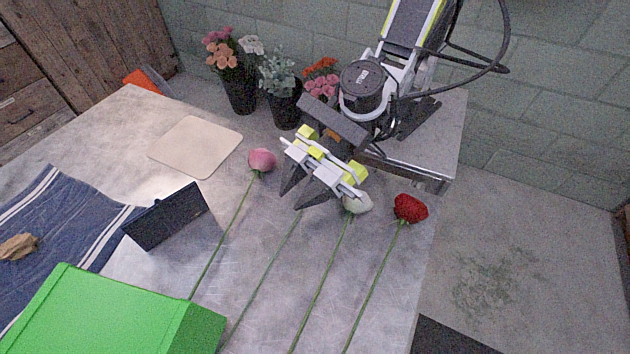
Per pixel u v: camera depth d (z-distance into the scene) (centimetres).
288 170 48.1
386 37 47.9
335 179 42.3
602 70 120.4
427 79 66.7
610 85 122.7
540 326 127.0
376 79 38.6
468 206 165.2
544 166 161.9
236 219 56.5
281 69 165.5
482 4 122.7
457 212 162.7
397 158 70.1
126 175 63.0
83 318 32.3
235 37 194.9
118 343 30.6
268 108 217.5
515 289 136.7
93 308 32.9
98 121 73.7
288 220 56.5
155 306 32.4
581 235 154.5
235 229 55.2
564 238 153.4
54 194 59.6
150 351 30.0
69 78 169.3
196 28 204.9
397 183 62.3
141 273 49.8
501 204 166.3
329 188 42.3
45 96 161.8
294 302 47.1
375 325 45.1
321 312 46.2
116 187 61.0
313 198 43.8
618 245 151.2
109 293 33.7
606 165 146.7
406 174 71.9
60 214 56.7
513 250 148.9
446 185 68.9
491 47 132.3
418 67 64.8
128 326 31.5
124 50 192.5
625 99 123.8
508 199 168.4
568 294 135.5
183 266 50.6
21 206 57.7
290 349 41.7
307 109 42.6
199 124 72.8
